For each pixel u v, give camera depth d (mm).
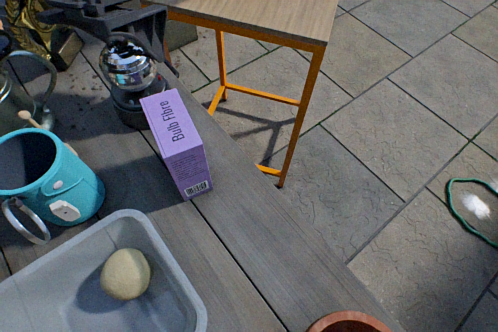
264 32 657
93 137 456
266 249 386
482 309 1158
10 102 389
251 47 1845
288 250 387
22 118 341
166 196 415
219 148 460
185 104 500
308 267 378
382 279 1191
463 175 1466
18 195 286
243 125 1536
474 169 1488
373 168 1453
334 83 1739
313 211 1320
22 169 347
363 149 1507
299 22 661
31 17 442
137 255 325
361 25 2027
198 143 311
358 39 1949
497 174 1481
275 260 380
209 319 342
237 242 388
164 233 388
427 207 1365
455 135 1590
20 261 361
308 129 1551
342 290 367
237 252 382
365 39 1954
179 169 332
